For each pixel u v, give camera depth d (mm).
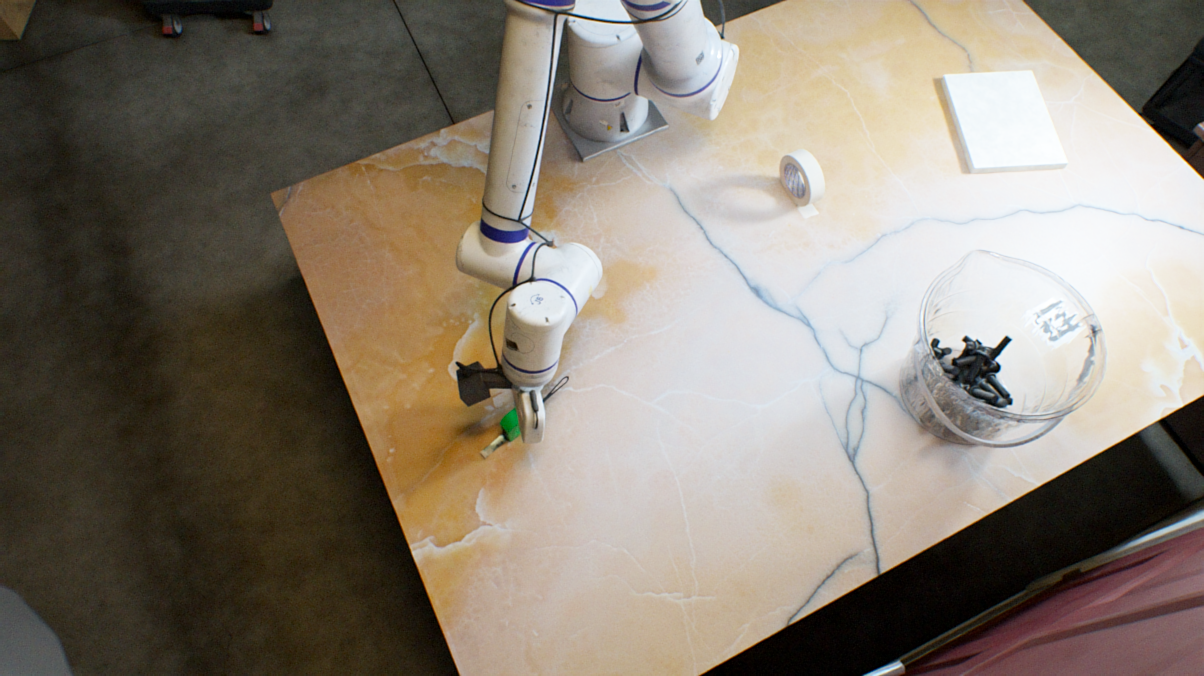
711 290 1751
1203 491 2294
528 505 1544
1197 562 1148
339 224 1821
